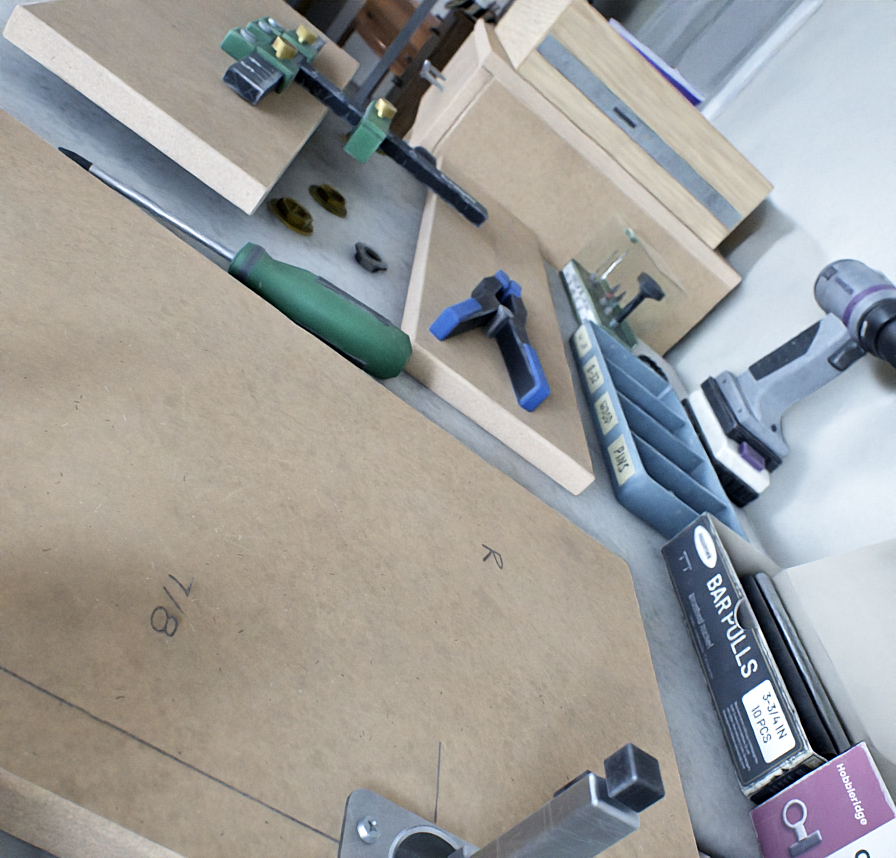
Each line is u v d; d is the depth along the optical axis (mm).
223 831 186
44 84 434
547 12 1017
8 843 171
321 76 654
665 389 826
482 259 718
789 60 1416
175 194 447
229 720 209
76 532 218
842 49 1271
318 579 271
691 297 1072
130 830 172
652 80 963
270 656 233
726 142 1001
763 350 980
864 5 1296
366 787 223
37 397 243
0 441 222
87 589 208
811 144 1177
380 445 363
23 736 170
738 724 422
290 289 409
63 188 336
